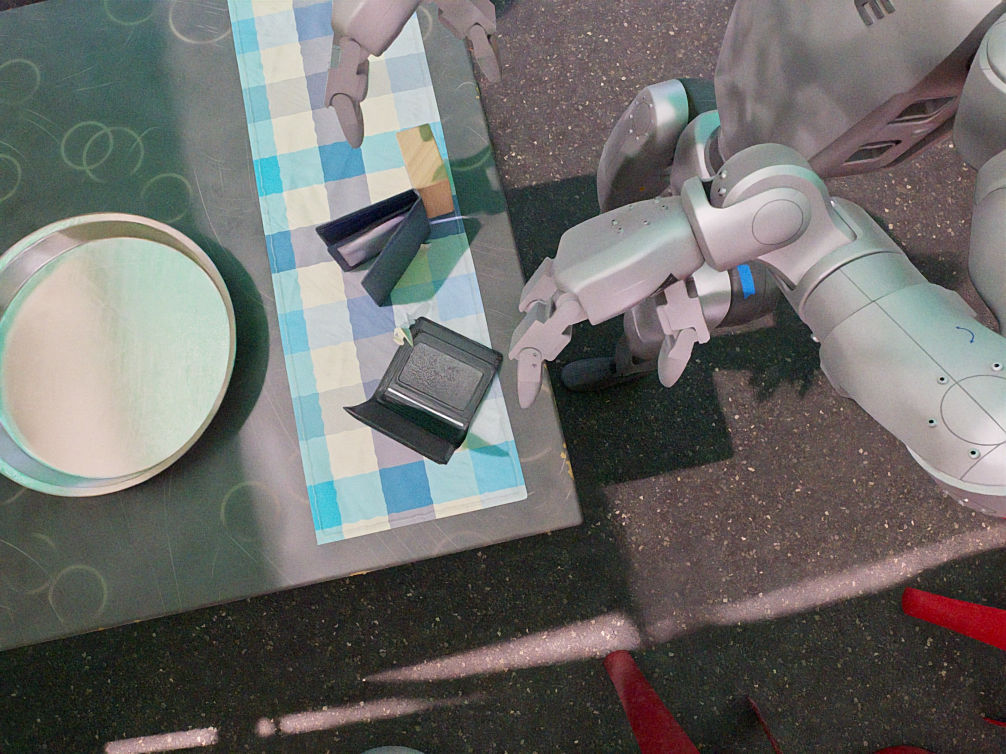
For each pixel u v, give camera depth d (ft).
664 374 1.347
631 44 4.947
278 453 2.004
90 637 4.199
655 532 4.306
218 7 2.284
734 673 4.146
